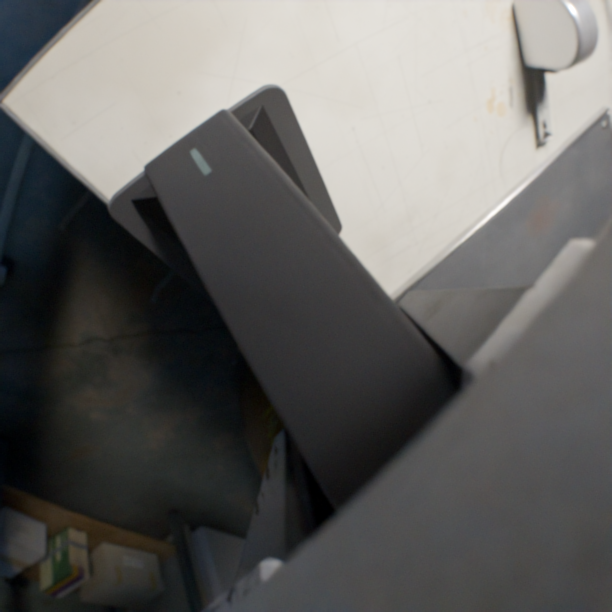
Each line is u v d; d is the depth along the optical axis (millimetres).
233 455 1679
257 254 69
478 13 232
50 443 1319
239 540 1949
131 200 112
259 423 1166
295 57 215
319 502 64
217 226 73
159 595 1664
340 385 57
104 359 1234
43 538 1218
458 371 54
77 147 199
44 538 1222
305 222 68
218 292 68
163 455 1540
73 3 729
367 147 261
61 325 1123
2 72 745
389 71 237
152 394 1370
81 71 180
